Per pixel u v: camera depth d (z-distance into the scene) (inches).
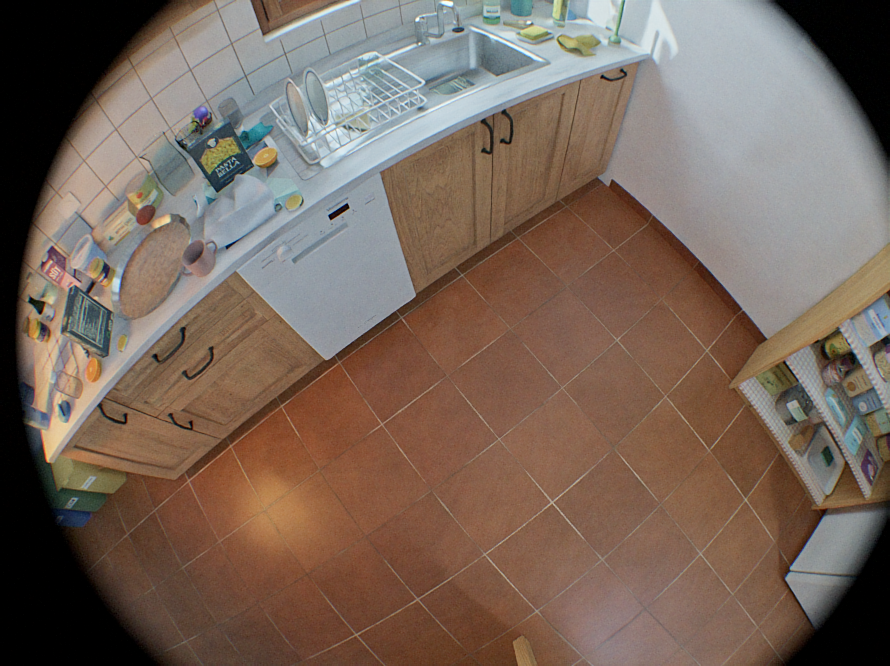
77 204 30.47
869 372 32.83
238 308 41.09
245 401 56.04
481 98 41.22
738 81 38.53
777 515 54.77
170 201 38.16
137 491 58.27
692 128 52.17
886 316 28.39
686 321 69.07
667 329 68.59
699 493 57.97
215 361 44.40
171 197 38.41
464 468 61.30
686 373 65.58
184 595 51.11
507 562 55.78
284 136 40.25
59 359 30.74
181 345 35.79
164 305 32.85
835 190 35.09
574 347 67.83
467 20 49.99
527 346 68.08
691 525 56.07
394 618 52.40
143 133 32.79
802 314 53.07
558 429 63.08
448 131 39.92
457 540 57.25
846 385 44.33
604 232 76.02
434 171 46.15
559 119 52.63
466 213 58.16
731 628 47.46
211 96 36.74
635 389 64.94
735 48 34.71
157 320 32.28
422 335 69.17
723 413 62.66
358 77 44.00
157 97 30.63
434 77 52.07
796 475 56.74
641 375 65.76
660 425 62.58
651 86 52.84
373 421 64.13
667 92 51.10
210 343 41.75
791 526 53.49
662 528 56.35
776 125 38.04
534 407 64.45
